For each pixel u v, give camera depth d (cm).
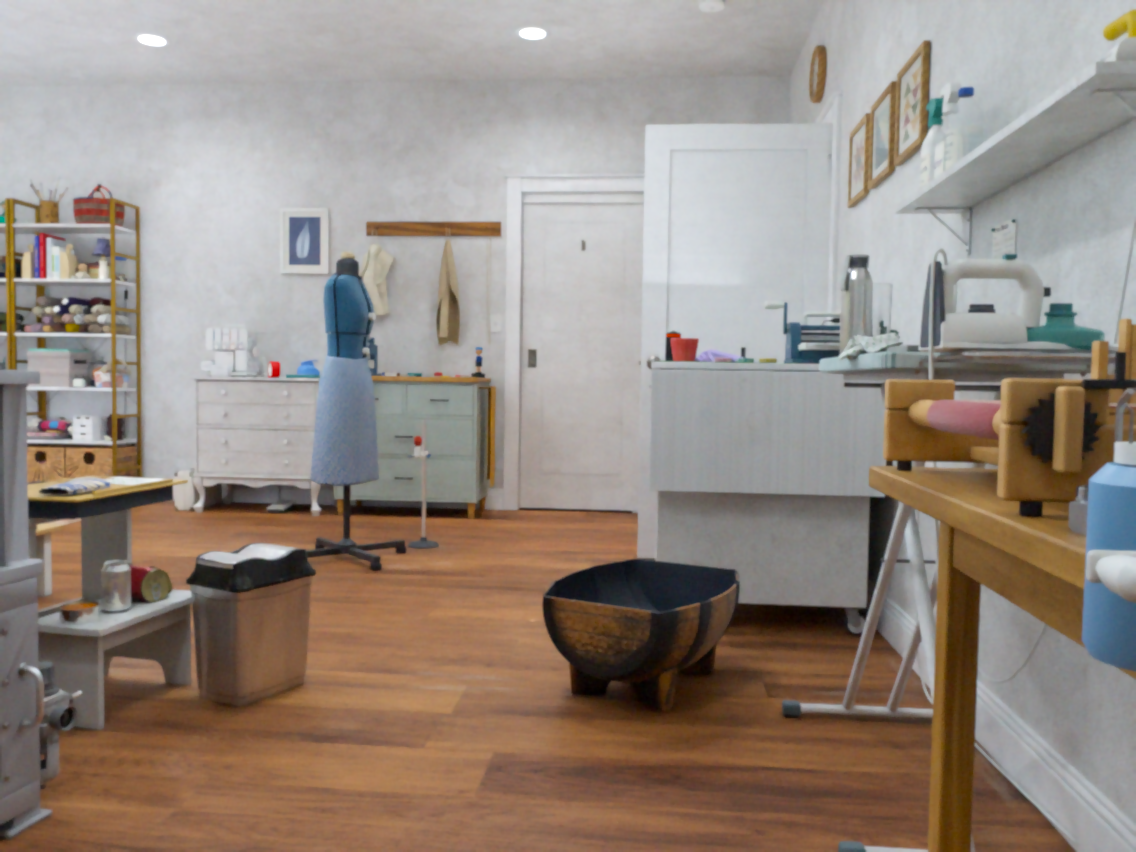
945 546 109.4
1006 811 182.9
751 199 421.9
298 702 237.7
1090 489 42.8
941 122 235.1
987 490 92.9
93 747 207.1
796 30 493.3
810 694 250.0
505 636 301.6
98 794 184.1
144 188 605.8
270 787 188.4
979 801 187.1
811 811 181.6
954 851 110.0
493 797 185.6
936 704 111.6
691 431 300.5
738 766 202.3
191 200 603.3
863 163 353.4
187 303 606.9
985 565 97.6
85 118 607.1
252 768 197.4
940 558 111.2
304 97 593.3
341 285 401.6
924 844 169.2
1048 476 74.2
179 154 602.6
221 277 604.0
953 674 109.0
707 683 257.7
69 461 586.1
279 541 467.6
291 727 220.7
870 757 208.4
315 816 176.3
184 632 248.6
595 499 591.4
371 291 579.7
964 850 109.9
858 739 218.8
